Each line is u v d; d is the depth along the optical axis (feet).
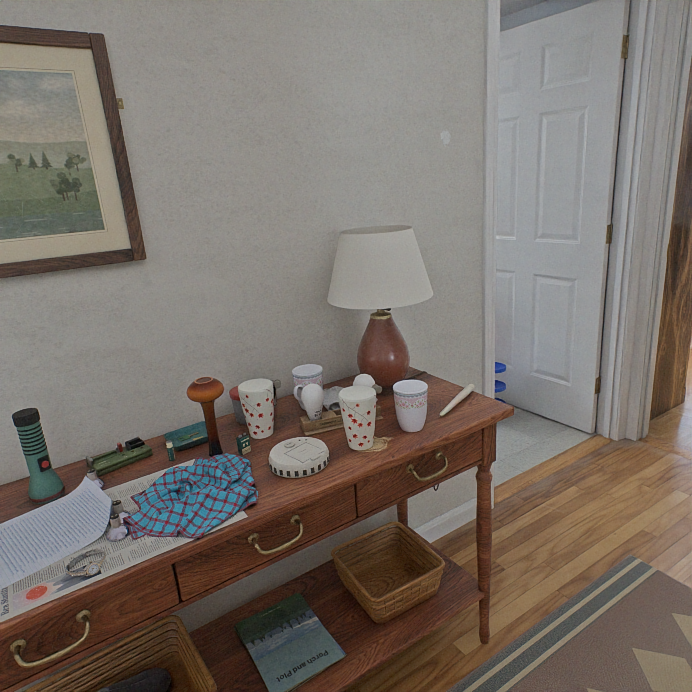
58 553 3.244
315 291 5.283
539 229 9.249
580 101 8.158
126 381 4.471
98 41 3.797
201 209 4.502
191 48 4.199
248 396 4.292
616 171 8.120
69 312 4.126
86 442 4.404
